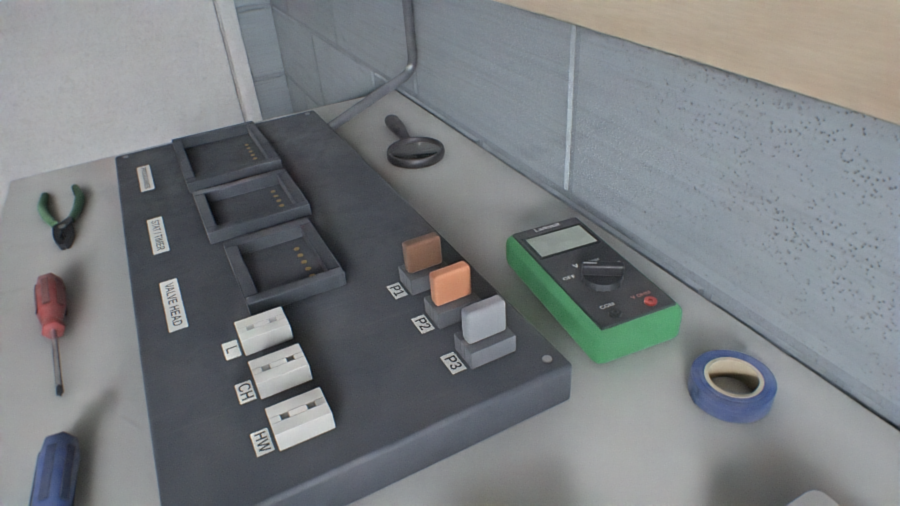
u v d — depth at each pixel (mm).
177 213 707
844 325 471
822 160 446
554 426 466
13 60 1687
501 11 767
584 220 715
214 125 2038
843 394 473
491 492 422
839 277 463
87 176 909
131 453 468
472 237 699
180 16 1837
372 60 1249
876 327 447
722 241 559
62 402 518
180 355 500
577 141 711
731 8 440
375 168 868
